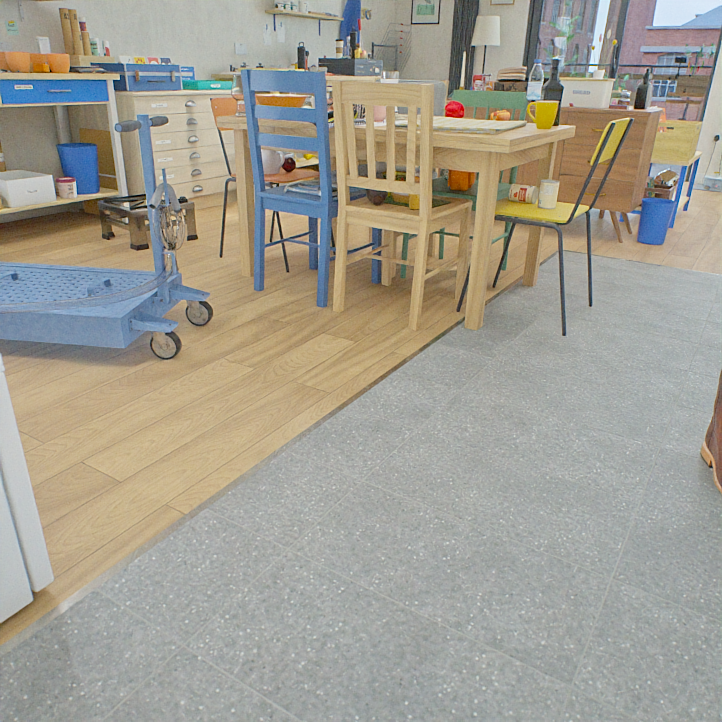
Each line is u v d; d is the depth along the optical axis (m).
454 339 2.478
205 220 4.283
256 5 5.495
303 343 2.407
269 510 1.495
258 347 2.363
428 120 2.215
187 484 1.580
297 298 2.876
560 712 1.039
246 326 2.551
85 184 3.939
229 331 2.499
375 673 1.098
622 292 3.068
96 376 2.113
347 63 5.824
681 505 1.550
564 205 2.694
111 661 1.107
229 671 1.094
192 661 1.111
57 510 1.477
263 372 2.170
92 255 3.439
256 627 1.182
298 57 5.550
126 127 1.949
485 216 2.381
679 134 4.179
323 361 2.263
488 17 6.512
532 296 2.981
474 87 4.206
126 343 2.159
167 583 1.277
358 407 1.961
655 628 1.202
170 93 4.098
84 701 1.037
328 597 1.253
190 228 3.757
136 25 4.565
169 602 1.232
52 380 2.079
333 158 2.703
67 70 3.570
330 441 1.778
